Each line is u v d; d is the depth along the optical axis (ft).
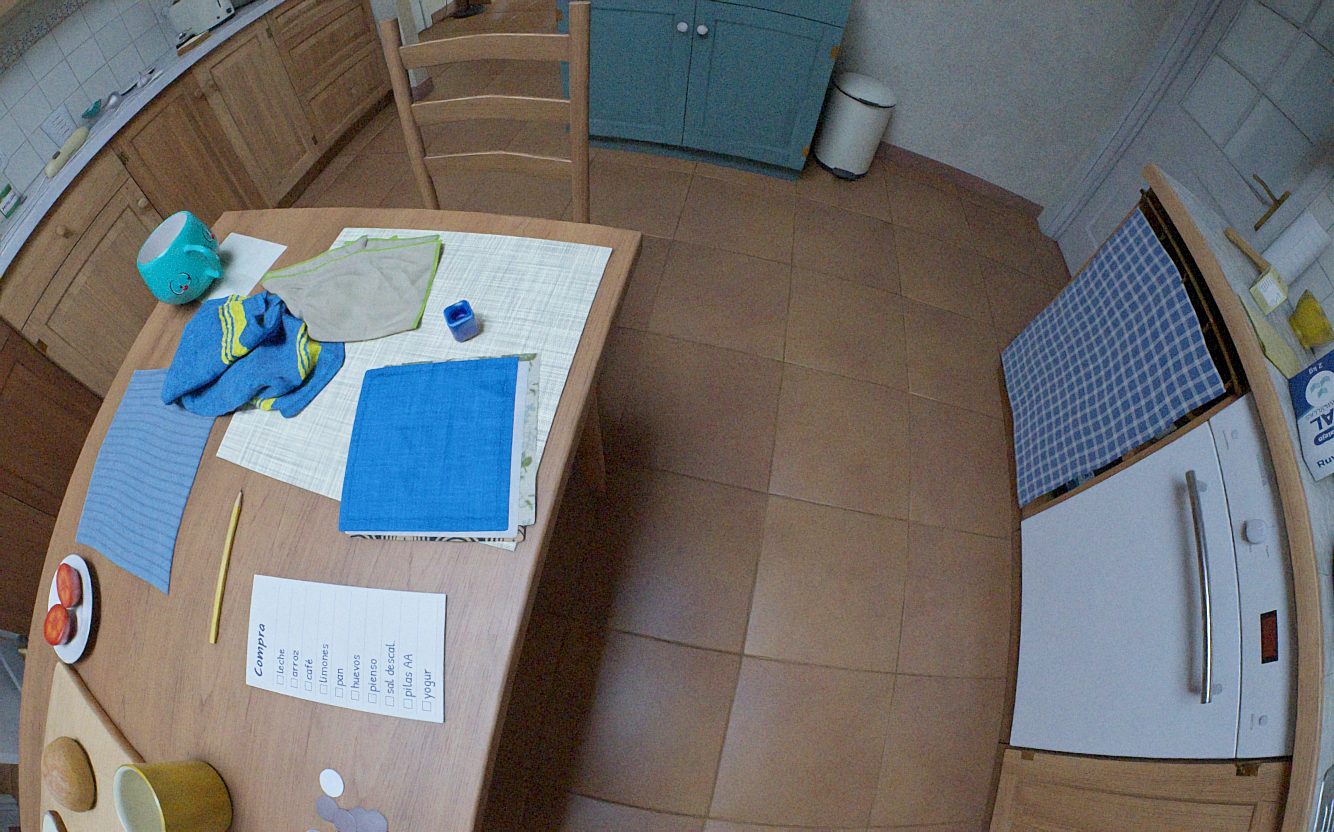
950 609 3.649
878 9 4.237
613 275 1.655
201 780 0.767
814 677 3.408
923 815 2.904
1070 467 3.095
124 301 2.966
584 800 2.941
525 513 1.283
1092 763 1.930
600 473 3.364
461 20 8.413
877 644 3.523
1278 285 1.355
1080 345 3.126
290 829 0.841
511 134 5.968
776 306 4.822
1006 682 3.360
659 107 4.969
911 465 4.186
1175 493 1.965
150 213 2.963
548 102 2.286
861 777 3.068
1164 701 1.600
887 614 3.626
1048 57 3.847
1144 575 2.092
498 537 1.249
